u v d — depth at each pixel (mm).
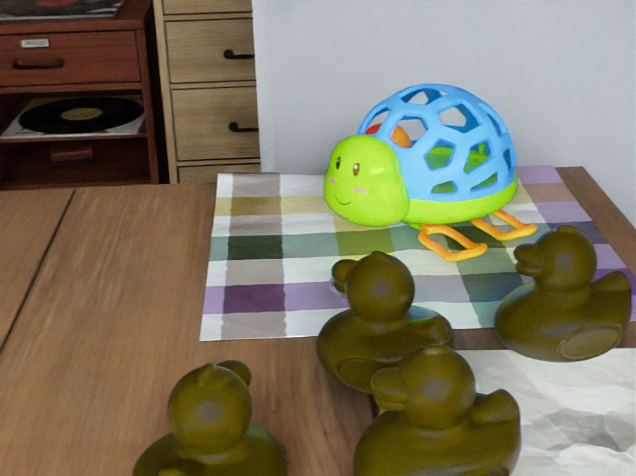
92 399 645
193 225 897
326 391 646
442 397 508
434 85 842
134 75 2245
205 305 755
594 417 611
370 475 525
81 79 2242
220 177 979
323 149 1422
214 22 2190
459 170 796
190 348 700
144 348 702
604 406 621
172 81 2238
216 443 503
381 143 797
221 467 507
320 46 1362
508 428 531
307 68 1381
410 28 1313
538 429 601
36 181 2407
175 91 2248
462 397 513
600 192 944
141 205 943
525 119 1312
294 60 1382
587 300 657
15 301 772
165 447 526
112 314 749
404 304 621
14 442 604
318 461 580
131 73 2243
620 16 1224
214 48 2213
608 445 585
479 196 810
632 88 1253
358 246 845
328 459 581
